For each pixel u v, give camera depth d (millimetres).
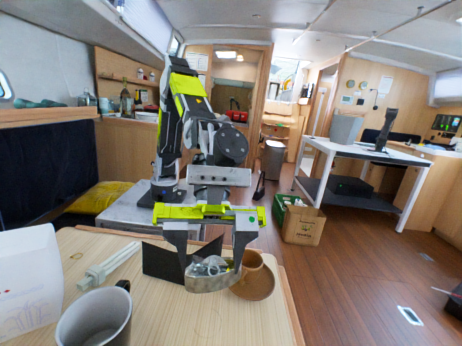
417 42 2184
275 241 1824
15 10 1049
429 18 1706
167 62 509
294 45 2945
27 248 304
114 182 1316
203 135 343
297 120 4614
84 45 1663
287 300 482
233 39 2867
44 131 982
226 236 1806
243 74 4543
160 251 431
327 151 2039
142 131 1354
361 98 3063
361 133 3228
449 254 1966
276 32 2489
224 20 2214
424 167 1984
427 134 3150
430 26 1826
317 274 1516
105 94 1850
